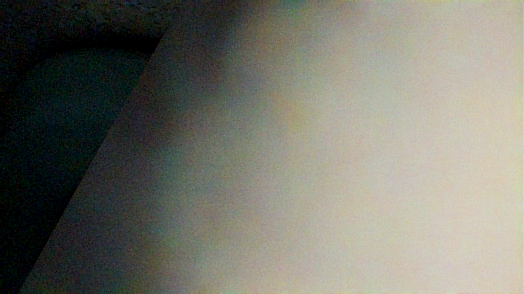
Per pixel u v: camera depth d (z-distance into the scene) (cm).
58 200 51.8
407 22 15.9
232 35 16.8
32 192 51.3
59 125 44.6
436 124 14.5
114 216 14.7
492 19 16.1
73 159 47.4
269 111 14.9
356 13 16.1
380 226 13.3
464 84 15.1
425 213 13.5
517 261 13.4
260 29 16.5
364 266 12.9
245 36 16.6
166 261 13.4
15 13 45.3
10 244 58.2
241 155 14.4
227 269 13.0
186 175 14.5
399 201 13.6
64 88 44.1
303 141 14.4
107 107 43.5
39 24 45.9
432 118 14.6
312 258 13.0
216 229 13.5
